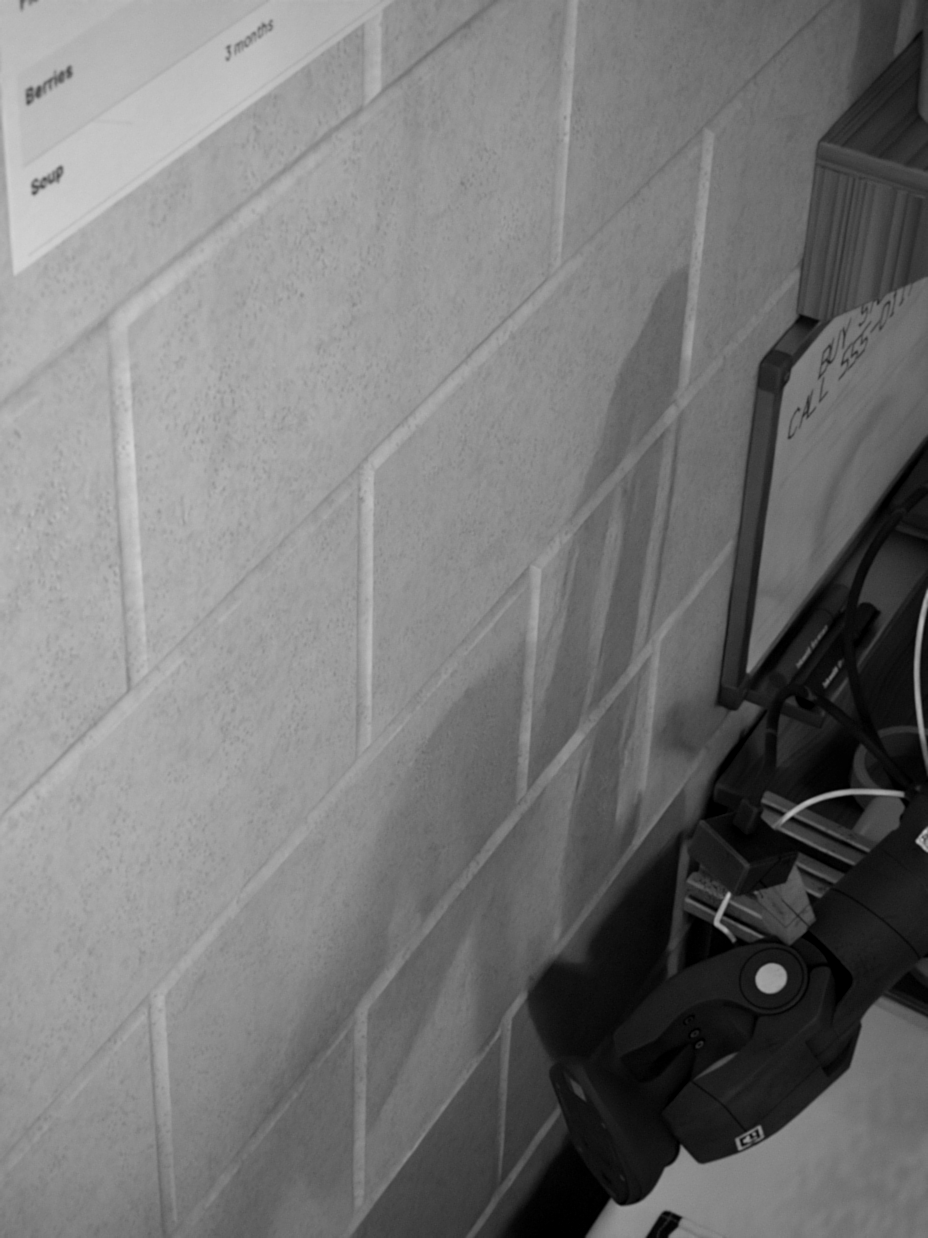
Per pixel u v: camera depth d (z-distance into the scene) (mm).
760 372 1868
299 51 1139
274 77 1128
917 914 1542
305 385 1256
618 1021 2140
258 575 1288
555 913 1885
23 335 1030
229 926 1393
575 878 1899
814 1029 1519
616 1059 2168
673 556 1845
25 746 1140
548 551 1630
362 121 1222
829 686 2092
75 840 1209
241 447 1220
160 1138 1416
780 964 1534
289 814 1413
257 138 1138
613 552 1730
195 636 1251
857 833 1889
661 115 1543
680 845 2118
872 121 1835
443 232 1334
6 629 1093
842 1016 1541
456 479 1457
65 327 1054
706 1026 1568
